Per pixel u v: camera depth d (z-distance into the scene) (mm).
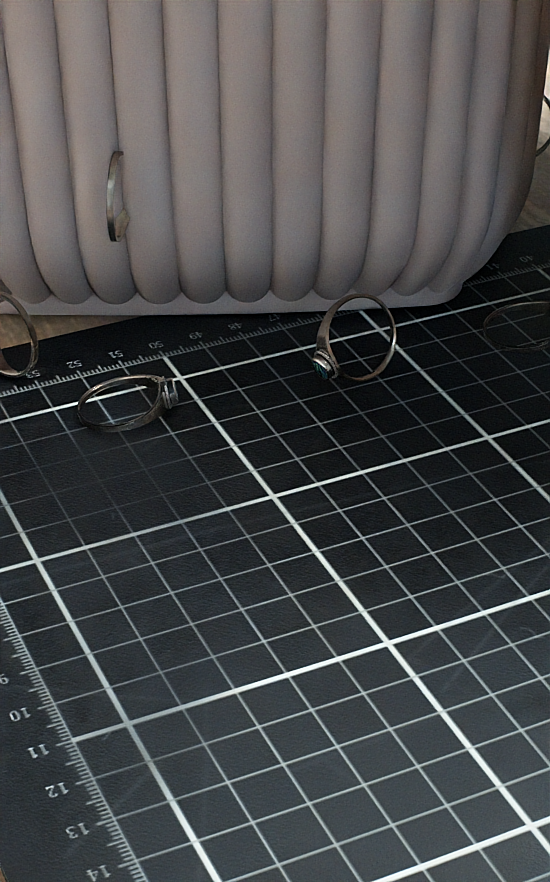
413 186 372
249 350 393
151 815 272
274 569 326
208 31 347
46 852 266
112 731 289
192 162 364
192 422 368
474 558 328
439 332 399
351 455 357
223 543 333
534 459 355
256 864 264
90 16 345
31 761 283
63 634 310
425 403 374
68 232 377
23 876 262
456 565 326
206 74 353
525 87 371
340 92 356
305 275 387
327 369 372
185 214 372
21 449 360
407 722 290
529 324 402
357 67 353
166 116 361
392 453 358
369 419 369
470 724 289
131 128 360
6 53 354
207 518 339
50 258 381
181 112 358
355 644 307
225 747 286
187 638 309
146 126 359
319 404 374
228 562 328
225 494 346
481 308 408
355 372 385
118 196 372
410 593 319
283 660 304
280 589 321
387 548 331
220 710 293
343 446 360
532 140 388
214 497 345
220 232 378
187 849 266
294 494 346
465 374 383
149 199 370
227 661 304
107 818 272
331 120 361
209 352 392
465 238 386
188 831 270
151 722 291
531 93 374
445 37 352
